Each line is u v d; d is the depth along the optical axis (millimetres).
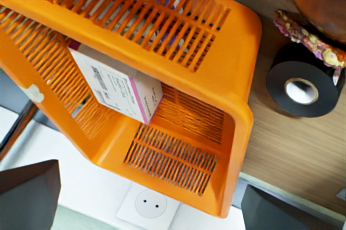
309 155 429
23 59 310
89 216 544
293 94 308
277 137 417
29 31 301
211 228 549
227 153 508
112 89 366
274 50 290
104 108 453
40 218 87
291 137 405
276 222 100
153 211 532
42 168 88
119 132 505
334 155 407
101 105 442
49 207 92
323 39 199
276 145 437
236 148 269
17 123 483
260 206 108
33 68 323
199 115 434
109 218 530
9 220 72
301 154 434
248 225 117
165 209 535
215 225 551
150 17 237
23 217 78
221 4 256
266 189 592
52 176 93
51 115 374
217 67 234
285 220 95
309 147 411
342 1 158
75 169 538
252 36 254
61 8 211
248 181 591
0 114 540
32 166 88
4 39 286
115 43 212
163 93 419
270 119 387
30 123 496
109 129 490
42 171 85
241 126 234
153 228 527
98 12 229
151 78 368
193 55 331
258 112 383
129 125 507
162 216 533
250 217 116
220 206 508
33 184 80
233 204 578
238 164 300
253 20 258
